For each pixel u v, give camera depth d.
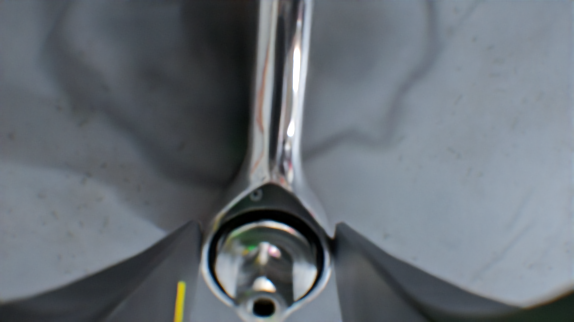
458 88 0.147
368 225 0.164
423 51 0.143
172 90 0.147
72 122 0.150
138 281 0.083
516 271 0.171
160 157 0.154
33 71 0.144
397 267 0.093
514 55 0.143
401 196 0.160
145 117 0.150
